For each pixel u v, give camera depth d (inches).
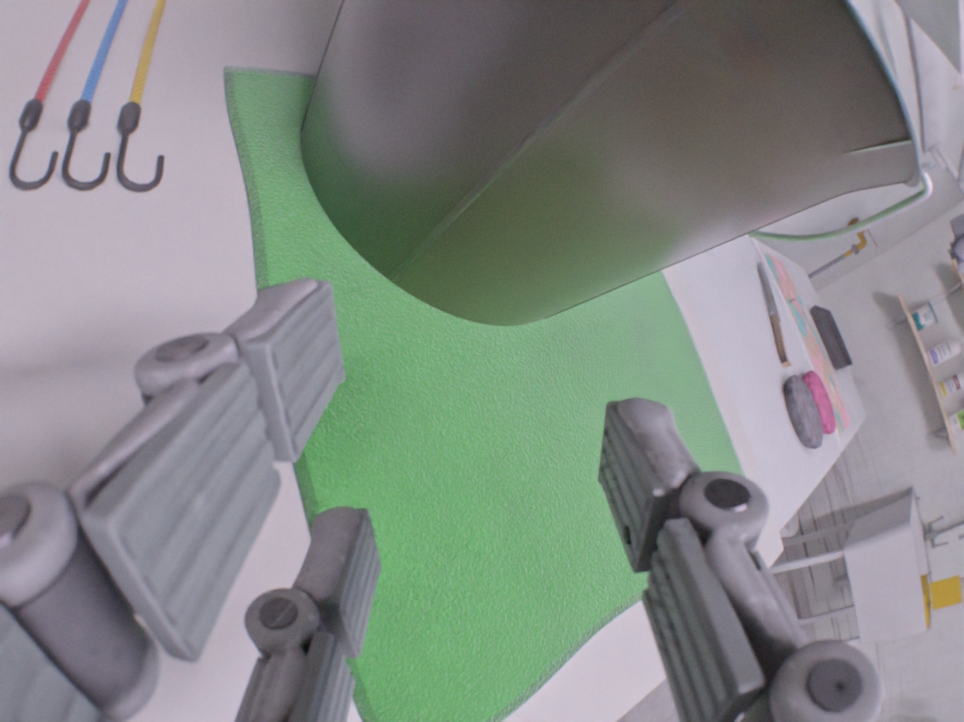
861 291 79.00
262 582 6.61
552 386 12.13
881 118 4.23
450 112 6.72
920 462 68.73
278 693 2.61
